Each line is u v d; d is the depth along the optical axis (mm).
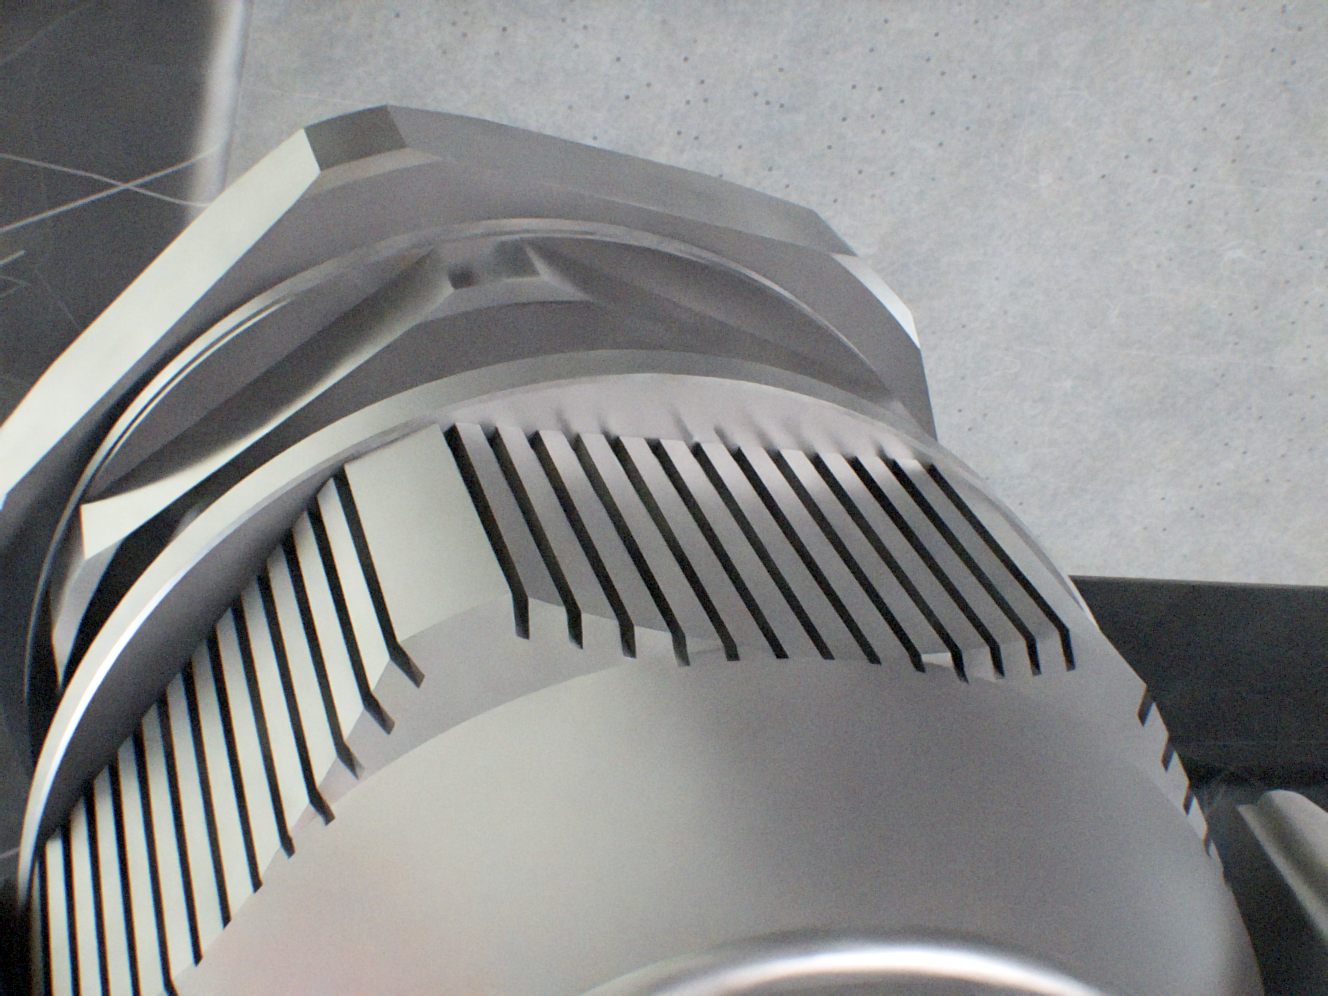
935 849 81
